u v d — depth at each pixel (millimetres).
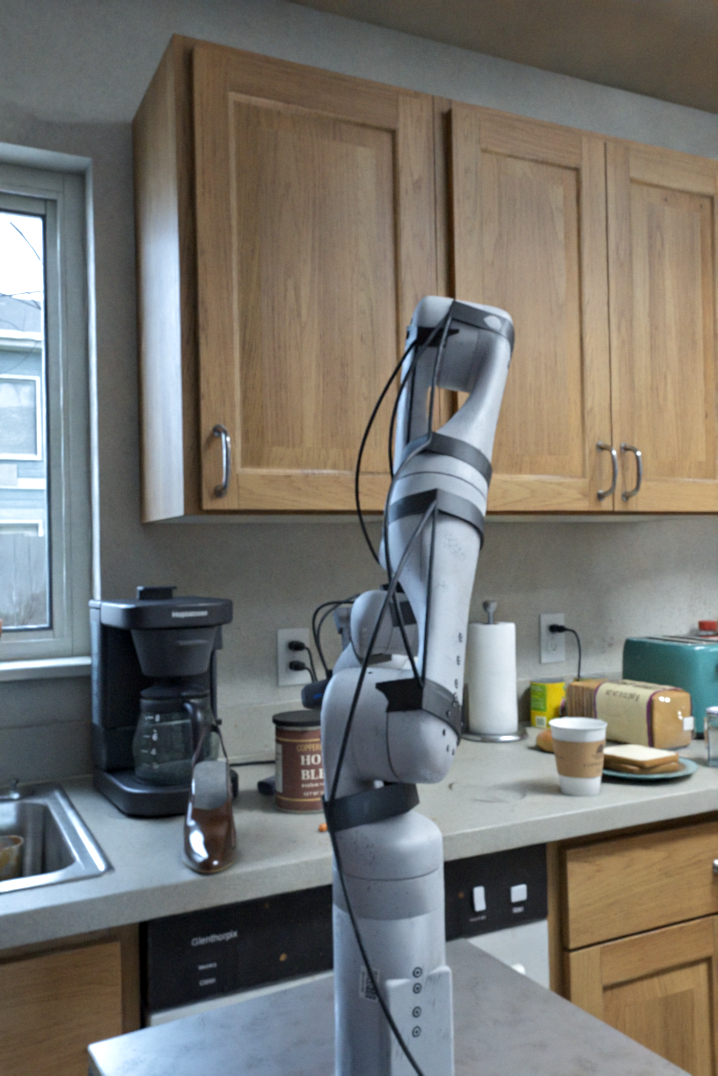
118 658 1501
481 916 1308
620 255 1810
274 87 1496
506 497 1678
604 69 2163
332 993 890
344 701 732
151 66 1748
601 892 1402
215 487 1433
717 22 1987
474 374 929
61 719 1646
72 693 1656
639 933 1441
